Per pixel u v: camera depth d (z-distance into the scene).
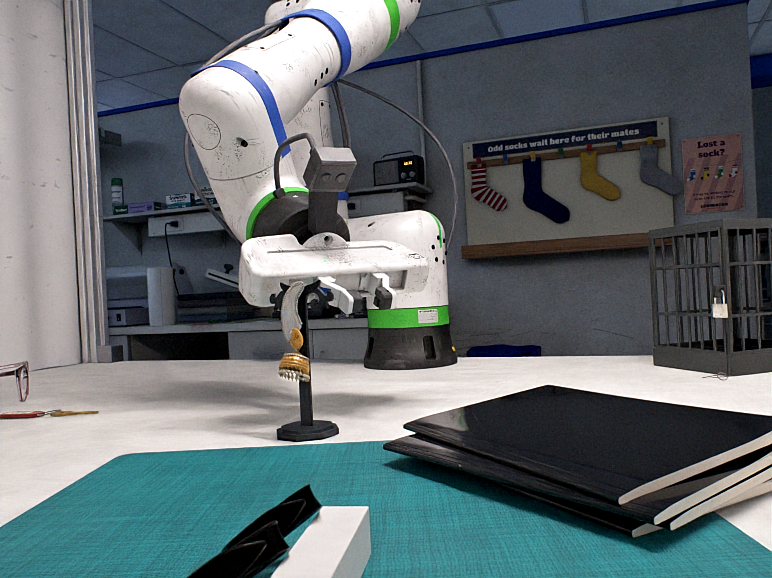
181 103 0.703
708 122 2.880
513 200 3.159
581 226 3.053
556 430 0.421
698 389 0.697
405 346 0.998
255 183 0.744
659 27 2.941
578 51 3.063
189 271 3.834
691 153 2.901
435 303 1.015
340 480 0.423
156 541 0.332
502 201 3.165
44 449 0.568
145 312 3.284
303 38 0.811
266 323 2.840
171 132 3.861
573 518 0.334
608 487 0.318
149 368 1.214
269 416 0.669
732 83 2.845
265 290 0.593
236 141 0.712
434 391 0.775
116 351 1.379
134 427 0.647
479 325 3.247
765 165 5.487
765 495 0.358
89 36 1.403
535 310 3.152
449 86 3.279
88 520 0.370
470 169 3.229
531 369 0.926
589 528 0.319
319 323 2.753
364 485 0.409
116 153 4.003
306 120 1.102
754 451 0.366
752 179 2.825
